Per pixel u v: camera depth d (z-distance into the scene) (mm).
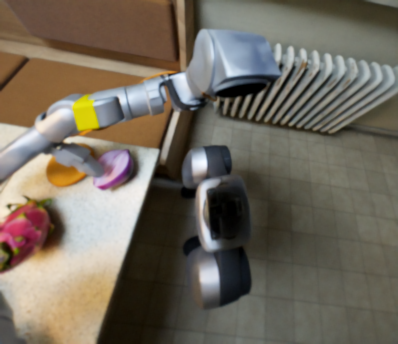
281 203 1122
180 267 922
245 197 402
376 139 1427
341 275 988
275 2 712
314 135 1376
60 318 323
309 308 908
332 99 906
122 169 399
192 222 1019
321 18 743
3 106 760
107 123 323
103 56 982
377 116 1278
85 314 329
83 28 784
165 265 918
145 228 980
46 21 777
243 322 856
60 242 371
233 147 1254
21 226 320
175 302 860
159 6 673
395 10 683
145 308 839
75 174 421
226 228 357
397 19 709
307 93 904
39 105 781
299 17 751
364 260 1034
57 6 718
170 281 892
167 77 361
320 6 704
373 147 1390
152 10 688
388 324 916
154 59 952
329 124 1137
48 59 941
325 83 857
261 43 215
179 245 963
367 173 1284
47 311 325
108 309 340
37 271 347
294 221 1084
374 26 744
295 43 858
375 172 1295
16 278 340
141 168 456
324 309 913
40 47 970
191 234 992
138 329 805
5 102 769
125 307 832
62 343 310
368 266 1022
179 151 1043
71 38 833
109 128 771
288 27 794
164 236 974
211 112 1361
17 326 313
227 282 399
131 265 903
